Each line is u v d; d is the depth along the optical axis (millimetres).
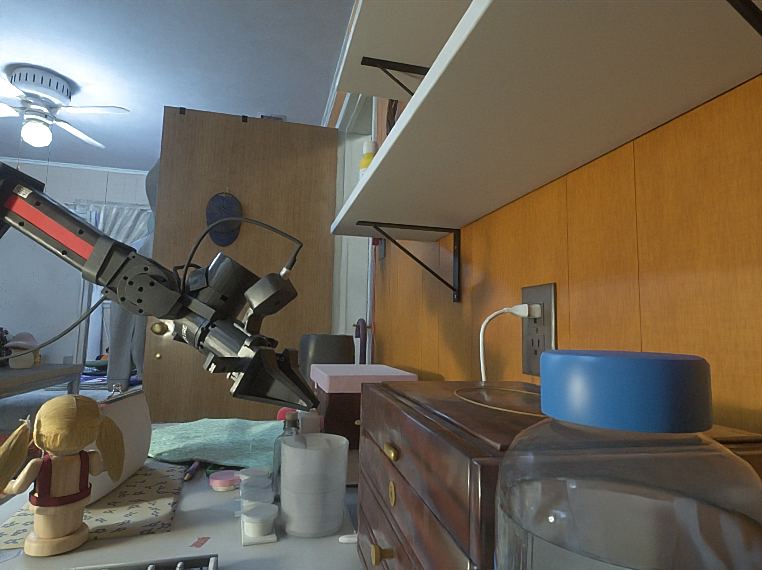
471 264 762
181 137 2226
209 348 516
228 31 2181
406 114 405
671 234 384
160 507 502
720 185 344
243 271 541
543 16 264
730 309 332
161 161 2192
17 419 2116
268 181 2310
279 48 2304
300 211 2335
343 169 2458
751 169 322
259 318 538
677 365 102
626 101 358
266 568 382
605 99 355
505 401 301
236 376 477
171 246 2165
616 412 103
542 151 459
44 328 2126
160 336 2114
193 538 433
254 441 769
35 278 2137
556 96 352
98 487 502
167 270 577
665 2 251
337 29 2147
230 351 505
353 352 1187
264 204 2293
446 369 844
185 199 2202
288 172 2340
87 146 3636
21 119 3180
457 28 297
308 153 2376
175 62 2448
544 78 328
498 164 497
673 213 383
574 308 500
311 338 1161
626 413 103
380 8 679
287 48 2302
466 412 256
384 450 296
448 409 265
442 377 861
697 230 361
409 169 519
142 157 3847
